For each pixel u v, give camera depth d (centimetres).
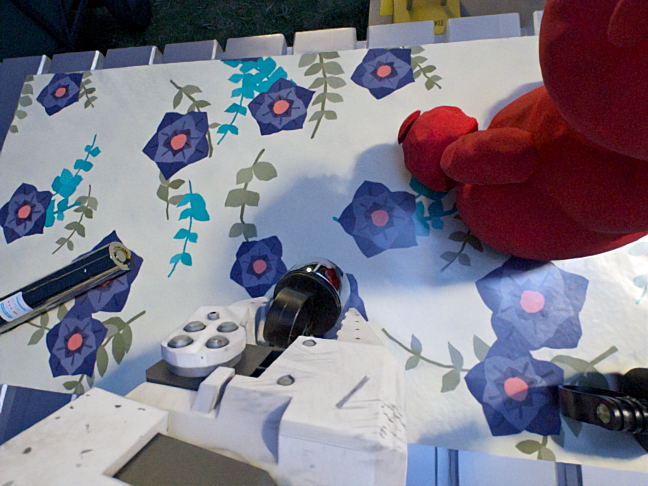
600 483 14.3
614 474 14.3
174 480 5.4
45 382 19.9
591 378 15.2
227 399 7.1
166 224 21.1
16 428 19.6
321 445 5.9
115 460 5.3
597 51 6.6
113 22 133.5
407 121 16.6
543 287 16.5
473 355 16.3
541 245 13.1
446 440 15.6
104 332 20.0
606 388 15.0
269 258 19.3
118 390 19.0
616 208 10.1
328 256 18.8
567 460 14.6
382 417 6.4
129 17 119.5
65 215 22.7
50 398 19.7
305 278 14.8
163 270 20.4
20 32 86.7
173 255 20.5
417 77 20.6
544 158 11.4
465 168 12.5
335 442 5.9
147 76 24.5
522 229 13.0
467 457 15.4
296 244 19.3
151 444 6.1
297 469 6.1
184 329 9.6
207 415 7.0
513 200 12.8
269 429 6.6
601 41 6.5
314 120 21.1
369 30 22.2
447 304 17.0
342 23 113.5
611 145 7.6
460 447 15.4
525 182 12.4
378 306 17.6
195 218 20.9
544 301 16.3
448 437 15.6
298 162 20.6
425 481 15.4
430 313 17.1
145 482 5.3
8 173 24.6
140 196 22.0
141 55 25.3
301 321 14.8
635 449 14.3
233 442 6.6
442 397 16.1
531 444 15.0
